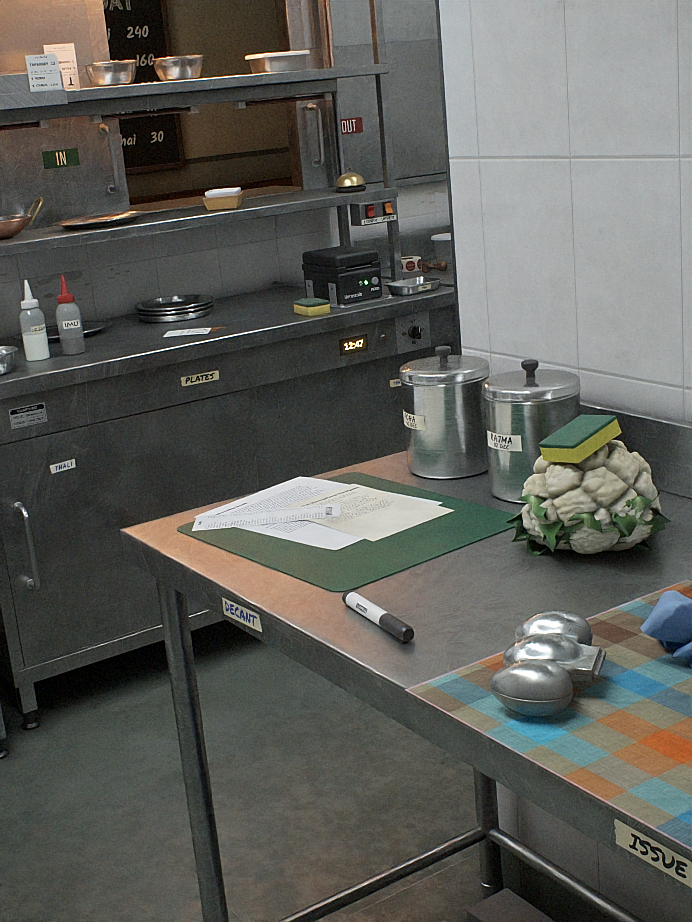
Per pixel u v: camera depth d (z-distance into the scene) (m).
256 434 3.339
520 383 1.744
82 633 3.139
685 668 1.247
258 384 3.275
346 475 1.958
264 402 3.334
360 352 3.430
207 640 3.558
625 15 1.661
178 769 2.888
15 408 2.933
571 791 1.077
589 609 1.404
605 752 1.109
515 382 1.751
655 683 1.223
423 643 1.358
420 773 2.779
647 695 1.201
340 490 1.885
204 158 5.292
